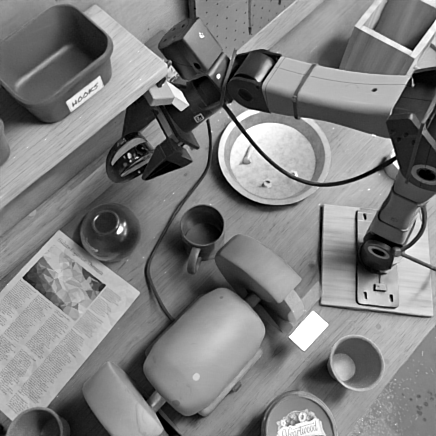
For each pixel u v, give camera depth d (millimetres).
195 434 824
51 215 895
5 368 859
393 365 868
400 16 1009
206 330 704
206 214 914
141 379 855
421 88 551
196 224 958
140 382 853
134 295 908
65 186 892
